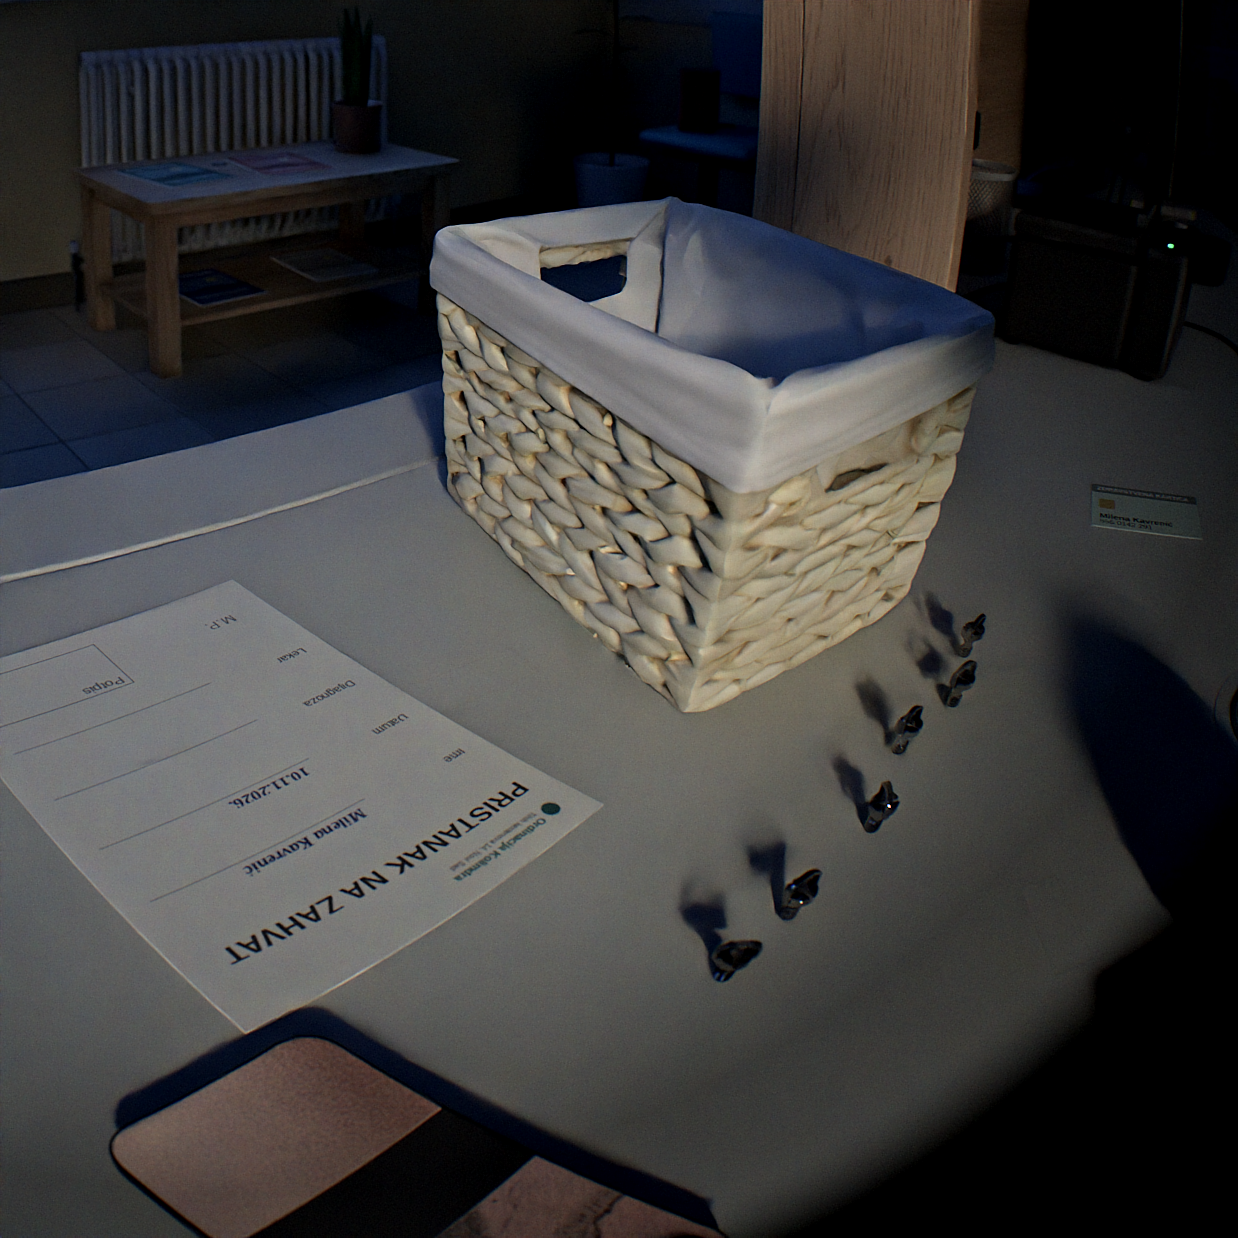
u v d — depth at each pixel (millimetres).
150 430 2309
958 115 594
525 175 4092
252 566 461
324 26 3518
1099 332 549
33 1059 180
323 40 3406
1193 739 190
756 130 3405
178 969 221
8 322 3018
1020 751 238
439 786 303
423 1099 160
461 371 492
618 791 288
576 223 511
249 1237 115
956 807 225
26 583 442
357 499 523
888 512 334
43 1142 149
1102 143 1449
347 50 3080
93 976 217
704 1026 171
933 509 345
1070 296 575
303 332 2937
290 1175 136
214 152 3136
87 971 219
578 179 3859
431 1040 188
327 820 289
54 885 256
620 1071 162
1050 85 1150
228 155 3086
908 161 635
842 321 406
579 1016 188
